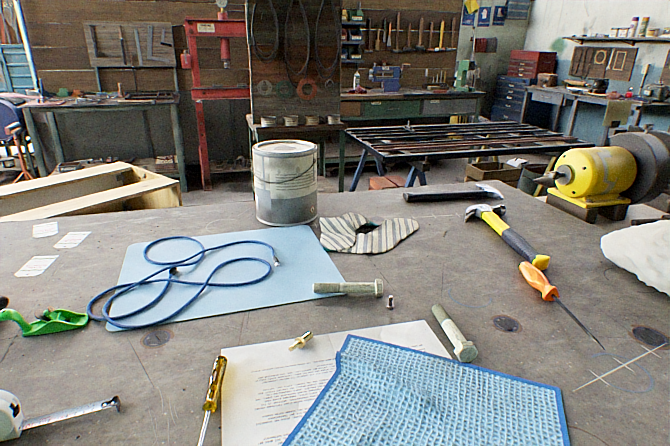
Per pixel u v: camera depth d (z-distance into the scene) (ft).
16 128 13.025
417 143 8.882
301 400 1.879
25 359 2.091
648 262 2.717
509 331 2.349
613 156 4.188
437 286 2.771
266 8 7.903
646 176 4.224
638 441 1.710
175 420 1.774
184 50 12.575
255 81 8.347
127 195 5.677
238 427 1.744
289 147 3.605
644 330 2.373
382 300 2.612
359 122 16.655
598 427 1.771
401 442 1.681
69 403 1.845
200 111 14.829
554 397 1.908
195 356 2.131
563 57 18.730
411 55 16.109
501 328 2.373
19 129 13.185
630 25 15.073
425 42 16.068
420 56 16.225
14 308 2.476
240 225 3.617
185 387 1.942
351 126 16.625
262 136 8.354
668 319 2.473
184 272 2.871
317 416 1.791
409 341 2.258
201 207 3.983
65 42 12.873
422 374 2.025
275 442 1.682
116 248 3.193
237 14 13.907
